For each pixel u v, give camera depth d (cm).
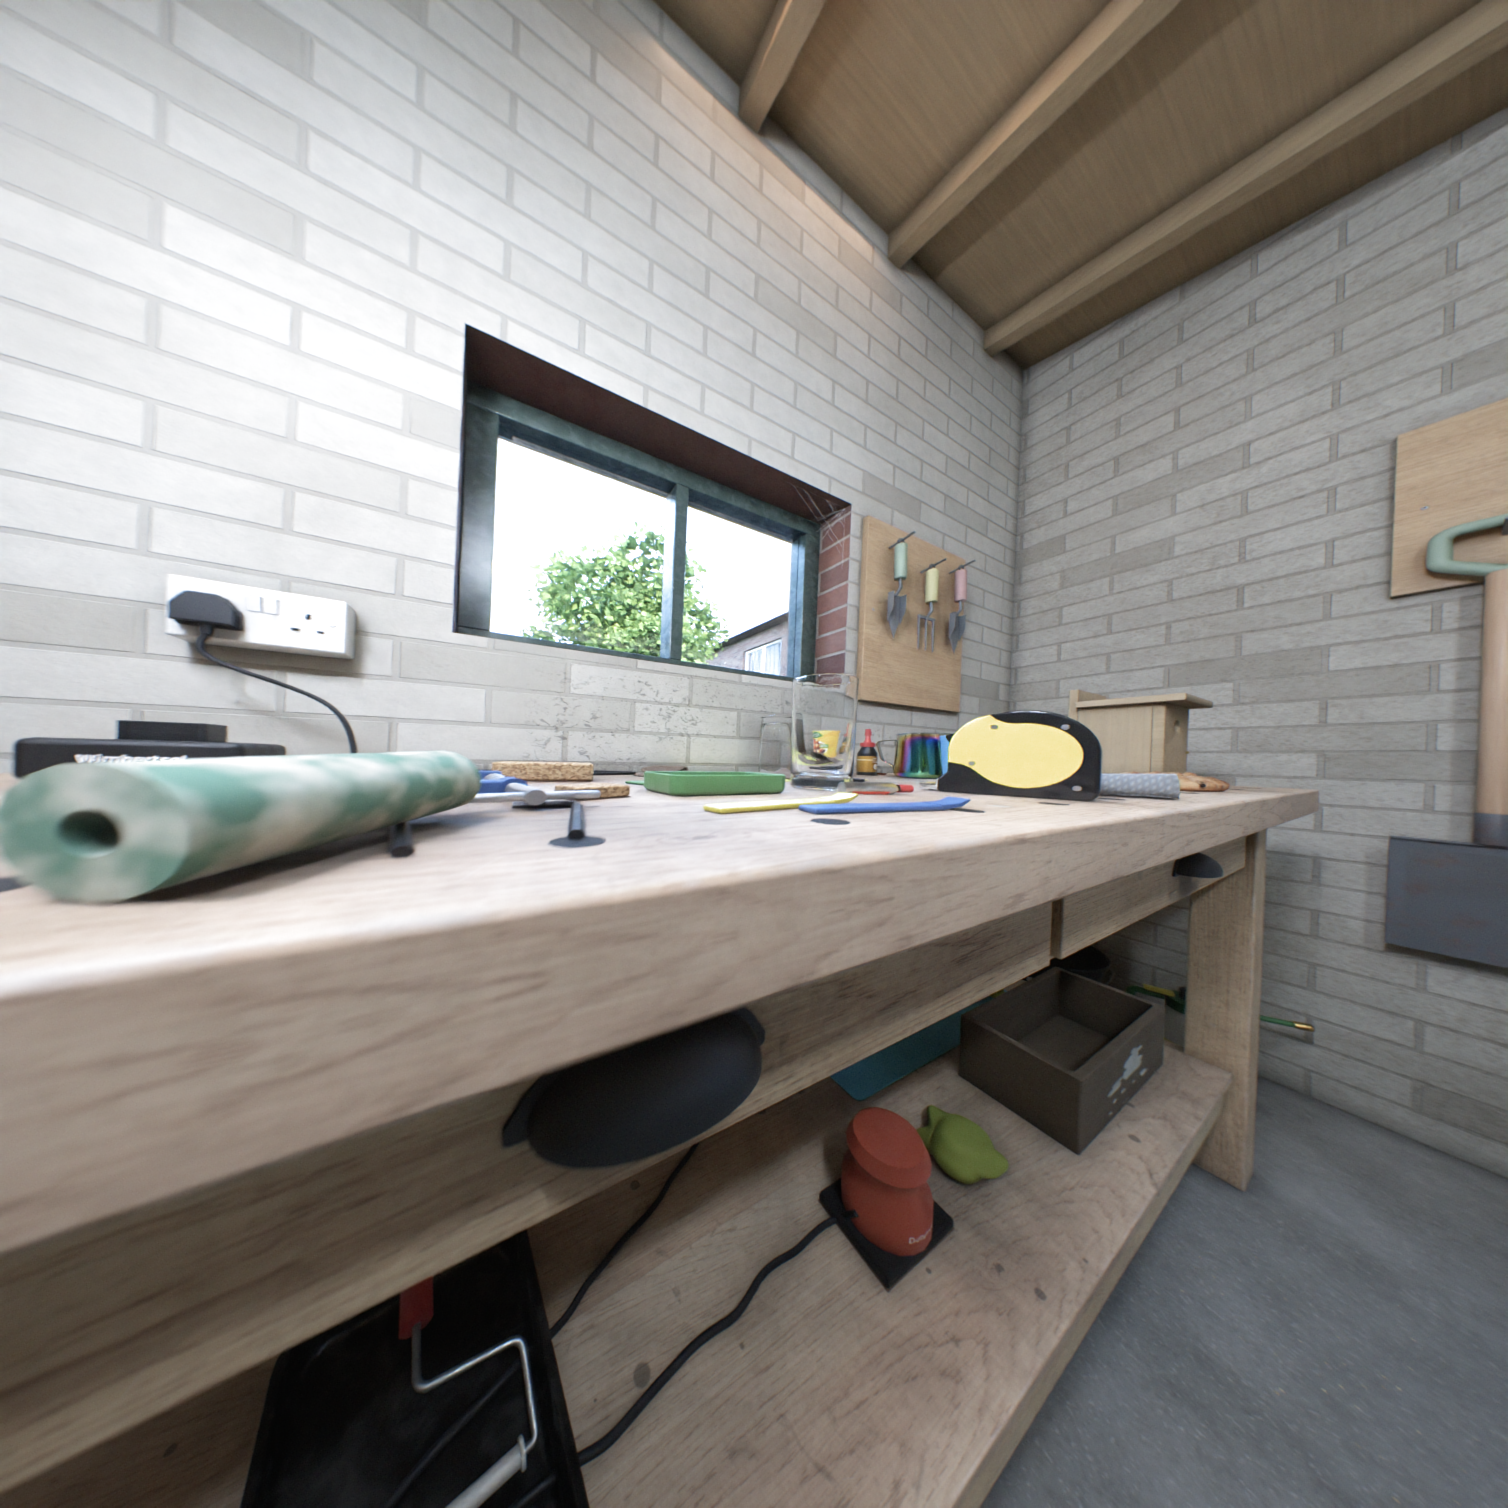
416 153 55.1
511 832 15.2
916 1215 41.0
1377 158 79.5
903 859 13.8
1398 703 78.1
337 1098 6.7
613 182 68.1
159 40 44.0
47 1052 5.3
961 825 19.4
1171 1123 57.1
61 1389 8.8
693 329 75.9
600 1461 28.7
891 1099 60.0
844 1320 36.2
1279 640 90.1
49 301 40.9
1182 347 104.4
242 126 47.1
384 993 7.0
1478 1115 70.7
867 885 12.9
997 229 97.9
